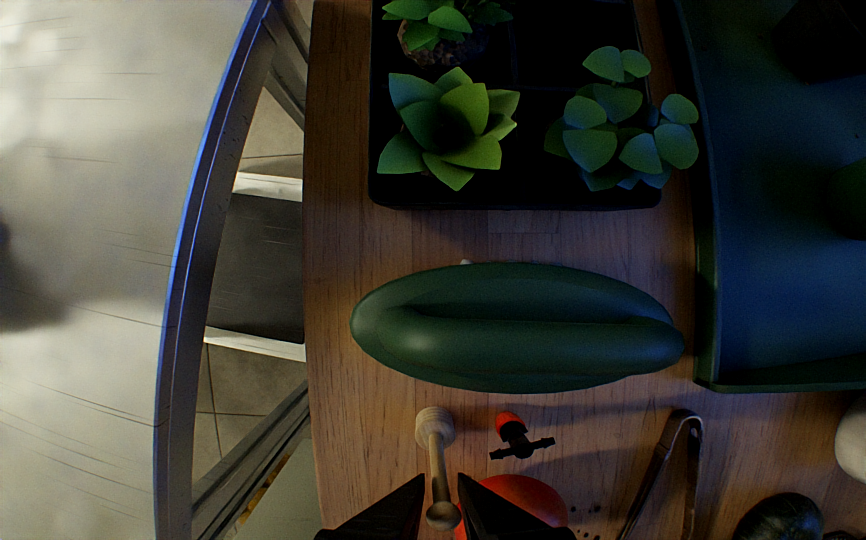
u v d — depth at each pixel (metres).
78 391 0.205
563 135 0.151
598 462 0.249
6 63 0.197
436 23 0.150
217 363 1.157
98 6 0.197
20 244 0.202
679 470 0.250
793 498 0.226
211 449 1.165
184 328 0.230
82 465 0.207
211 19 0.199
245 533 0.671
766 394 0.249
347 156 0.241
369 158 0.197
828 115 0.238
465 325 0.151
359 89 0.240
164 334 0.206
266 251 0.898
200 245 0.231
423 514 0.249
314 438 0.247
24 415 0.205
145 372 0.205
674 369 0.247
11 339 0.204
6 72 0.197
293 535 0.679
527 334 0.148
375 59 0.200
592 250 0.244
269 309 0.903
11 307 0.203
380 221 0.243
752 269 0.241
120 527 0.208
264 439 0.496
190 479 0.258
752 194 0.239
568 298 0.199
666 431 0.243
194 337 0.245
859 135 0.239
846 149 0.239
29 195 0.201
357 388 0.246
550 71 0.236
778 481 0.252
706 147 0.221
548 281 0.198
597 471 0.249
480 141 0.182
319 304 0.244
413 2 0.150
